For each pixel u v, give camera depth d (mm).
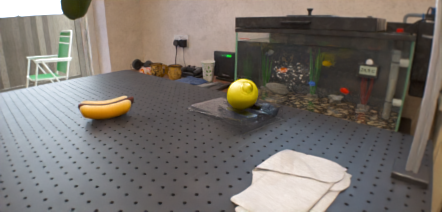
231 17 1420
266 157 455
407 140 483
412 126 902
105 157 472
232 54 1306
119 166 439
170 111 708
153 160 456
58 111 726
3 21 3650
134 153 482
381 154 440
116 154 480
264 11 1269
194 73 1451
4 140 539
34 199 349
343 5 1000
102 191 372
